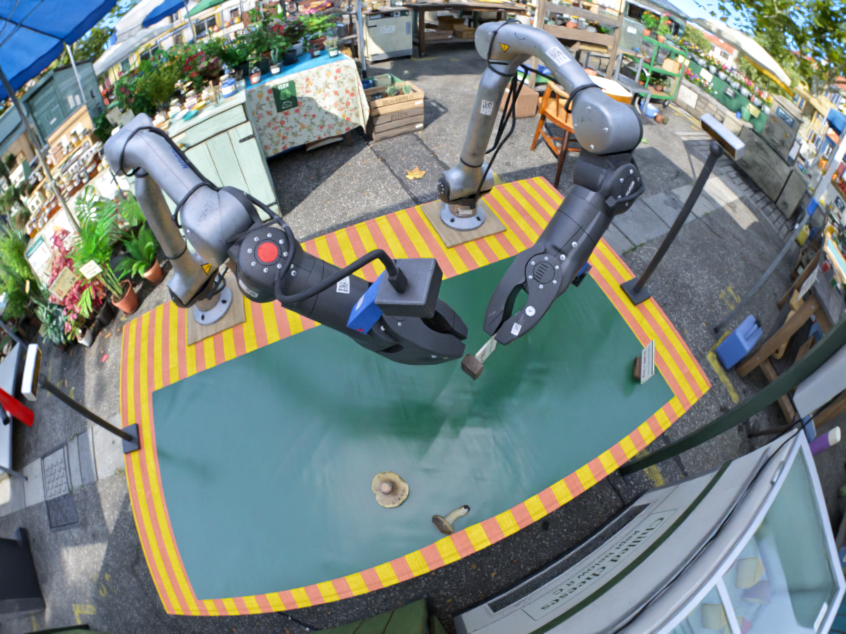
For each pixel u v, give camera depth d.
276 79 1.683
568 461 0.529
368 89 2.321
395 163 2.290
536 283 0.393
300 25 1.813
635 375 0.596
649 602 0.335
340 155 2.370
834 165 0.463
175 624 0.724
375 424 0.566
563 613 0.518
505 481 0.516
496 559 1.073
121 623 0.574
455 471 0.526
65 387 1.301
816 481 0.309
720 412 1.332
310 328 0.661
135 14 0.972
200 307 0.630
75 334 1.285
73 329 1.269
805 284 0.967
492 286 0.717
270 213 0.335
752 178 2.776
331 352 0.635
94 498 0.980
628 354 0.634
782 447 0.414
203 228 0.288
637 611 0.338
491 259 0.757
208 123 1.263
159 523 0.426
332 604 0.954
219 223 0.299
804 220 0.775
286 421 0.562
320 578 0.422
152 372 0.596
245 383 0.596
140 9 0.962
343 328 0.375
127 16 0.942
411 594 0.998
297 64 1.844
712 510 0.495
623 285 0.712
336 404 0.582
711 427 0.720
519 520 0.481
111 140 0.241
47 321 1.199
